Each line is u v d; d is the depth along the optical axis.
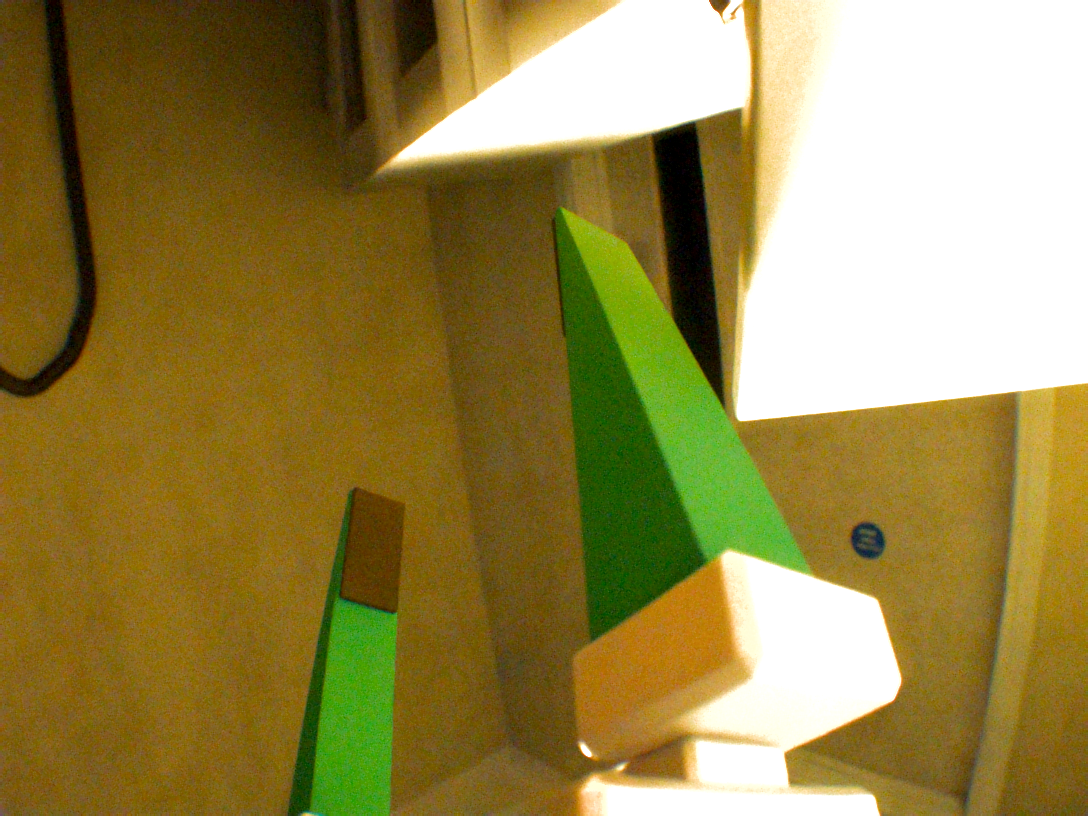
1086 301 0.086
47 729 1.314
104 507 1.429
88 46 1.322
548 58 0.526
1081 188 0.070
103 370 1.420
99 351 1.412
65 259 1.346
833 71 0.062
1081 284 0.083
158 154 1.467
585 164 1.555
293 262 1.715
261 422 1.682
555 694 2.006
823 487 1.351
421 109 0.809
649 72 0.612
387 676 0.161
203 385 1.580
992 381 0.102
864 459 1.275
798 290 0.087
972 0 0.053
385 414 1.912
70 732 1.352
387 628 0.169
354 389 1.848
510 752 2.246
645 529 0.075
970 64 0.059
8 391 1.252
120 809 1.418
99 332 1.410
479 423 1.992
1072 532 0.934
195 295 1.555
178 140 1.495
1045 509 0.950
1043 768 0.994
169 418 1.528
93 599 1.408
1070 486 0.929
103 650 1.419
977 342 0.094
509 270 1.775
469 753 2.147
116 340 1.437
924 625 1.229
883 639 0.064
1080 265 0.080
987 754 1.067
